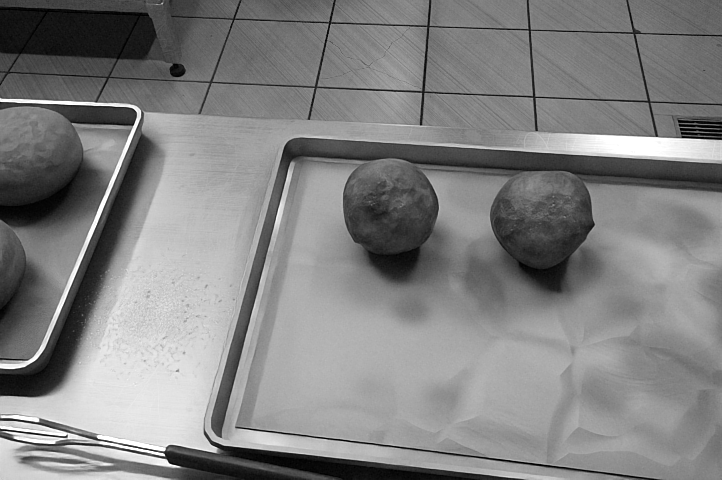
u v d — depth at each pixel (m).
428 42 2.033
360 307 0.416
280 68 1.981
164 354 0.405
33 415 0.384
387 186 0.403
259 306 0.420
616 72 1.922
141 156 0.506
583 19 2.075
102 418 0.382
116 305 0.427
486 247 0.440
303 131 0.517
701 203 0.457
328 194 0.473
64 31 2.120
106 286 0.436
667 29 2.031
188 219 0.468
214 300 0.427
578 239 0.399
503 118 1.823
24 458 0.369
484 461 0.358
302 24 2.107
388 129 0.516
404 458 0.360
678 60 1.944
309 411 0.376
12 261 0.410
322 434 0.368
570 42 2.011
